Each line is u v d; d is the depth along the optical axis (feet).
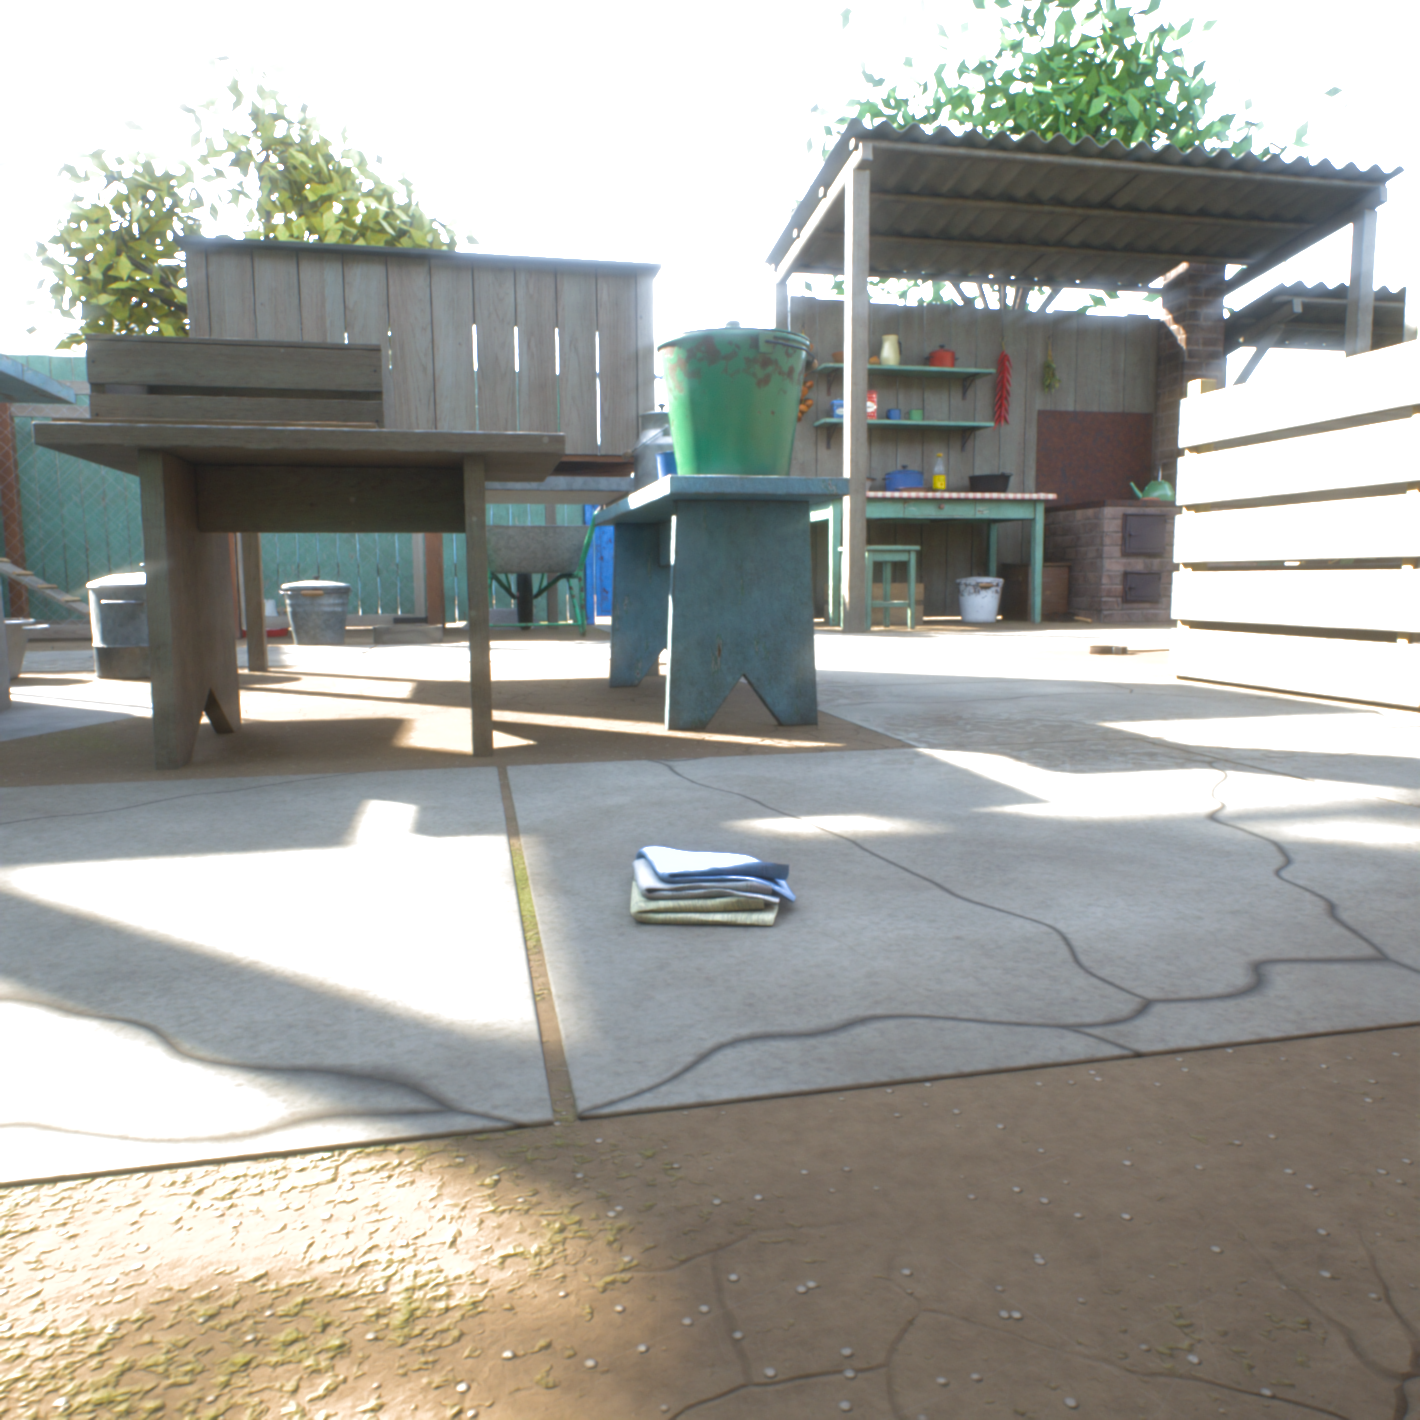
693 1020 2.225
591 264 9.612
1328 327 23.060
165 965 2.566
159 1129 1.797
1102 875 3.281
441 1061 2.044
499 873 3.351
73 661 12.471
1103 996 2.337
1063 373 22.941
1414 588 7.113
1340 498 9.713
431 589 17.792
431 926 2.842
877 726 6.606
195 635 5.715
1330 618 7.815
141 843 3.767
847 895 3.093
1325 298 21.822
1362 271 19.210
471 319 9.529
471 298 9.509
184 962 2.585
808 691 6.711
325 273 9.233
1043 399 22.907
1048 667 10.796
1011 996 2.341
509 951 2.647
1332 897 3.042
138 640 10.182
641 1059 2.046
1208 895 3.069
